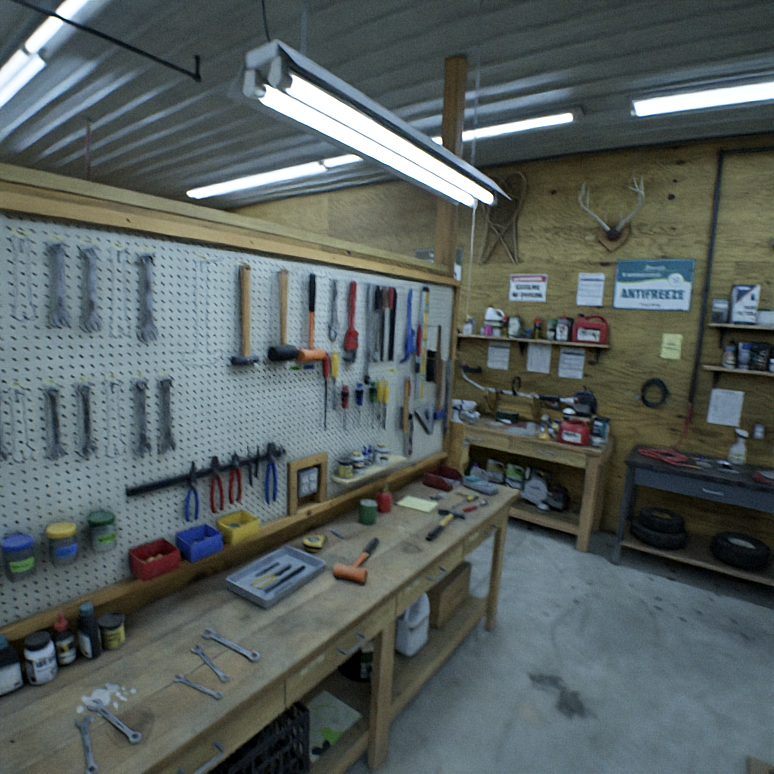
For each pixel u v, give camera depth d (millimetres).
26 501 1102
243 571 1616
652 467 3351
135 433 1313
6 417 1046
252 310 1595
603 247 3963
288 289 1714
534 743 1973
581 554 3751
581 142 3738
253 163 4757
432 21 2282
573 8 2092
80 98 3257
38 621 1128
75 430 1179
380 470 2187
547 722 2090
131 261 1240
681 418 3736
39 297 1072
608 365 4036
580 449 3678
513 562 3586
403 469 2508
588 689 2299
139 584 1351
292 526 1951
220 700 1089
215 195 6132
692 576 3438
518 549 3801
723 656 2543
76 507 1202
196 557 1426
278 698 1241
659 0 1947
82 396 1172
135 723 1000
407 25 2333
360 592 1587
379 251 2179
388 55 2629
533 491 4242
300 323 1786
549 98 3030
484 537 2360
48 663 1082
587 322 3925
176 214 1363
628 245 3844
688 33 2183
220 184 5457
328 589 1594
